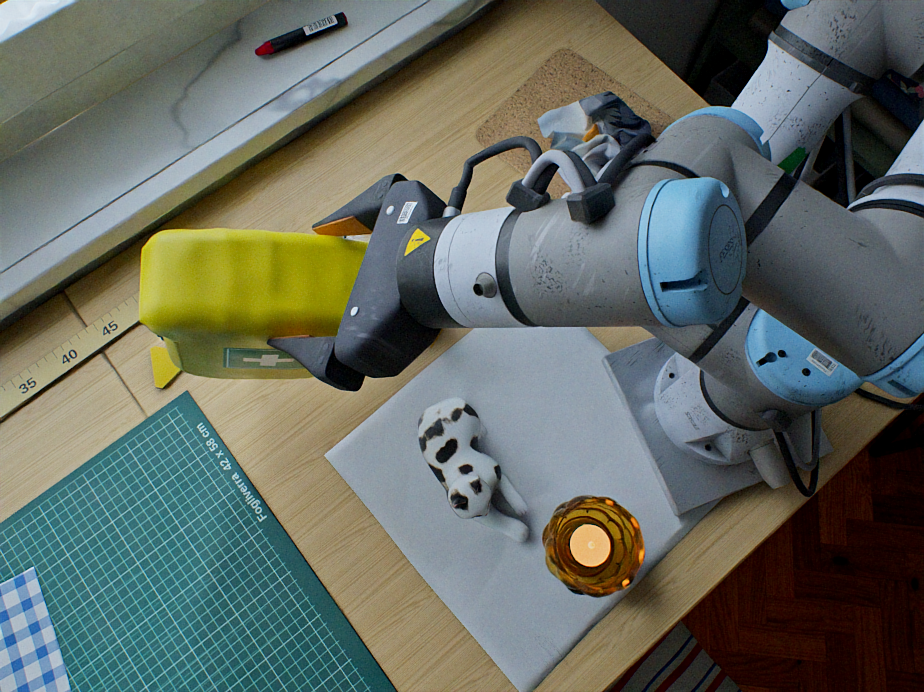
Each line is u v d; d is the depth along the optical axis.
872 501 1.551
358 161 0.802
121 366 0.725
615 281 0.282
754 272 0.335
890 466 1.576
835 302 0.321
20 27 0.649
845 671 1.442
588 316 0.305
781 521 0.671
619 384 0.698
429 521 0.672
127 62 0.754
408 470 0.688
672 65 1.513
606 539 0.626
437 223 0.365
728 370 0.530
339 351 0.388
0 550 0.664
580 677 0.628
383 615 0.646
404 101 0.828
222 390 0.716
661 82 0.834
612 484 0.682
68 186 0.737
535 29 0.860
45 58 0.682
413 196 0.401
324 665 0.630
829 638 1.462
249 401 0.712
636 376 0.700
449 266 0.342
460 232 0.343
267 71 0.782
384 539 0.668
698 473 0.669
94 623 0.643
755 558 1.514
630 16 1.194
